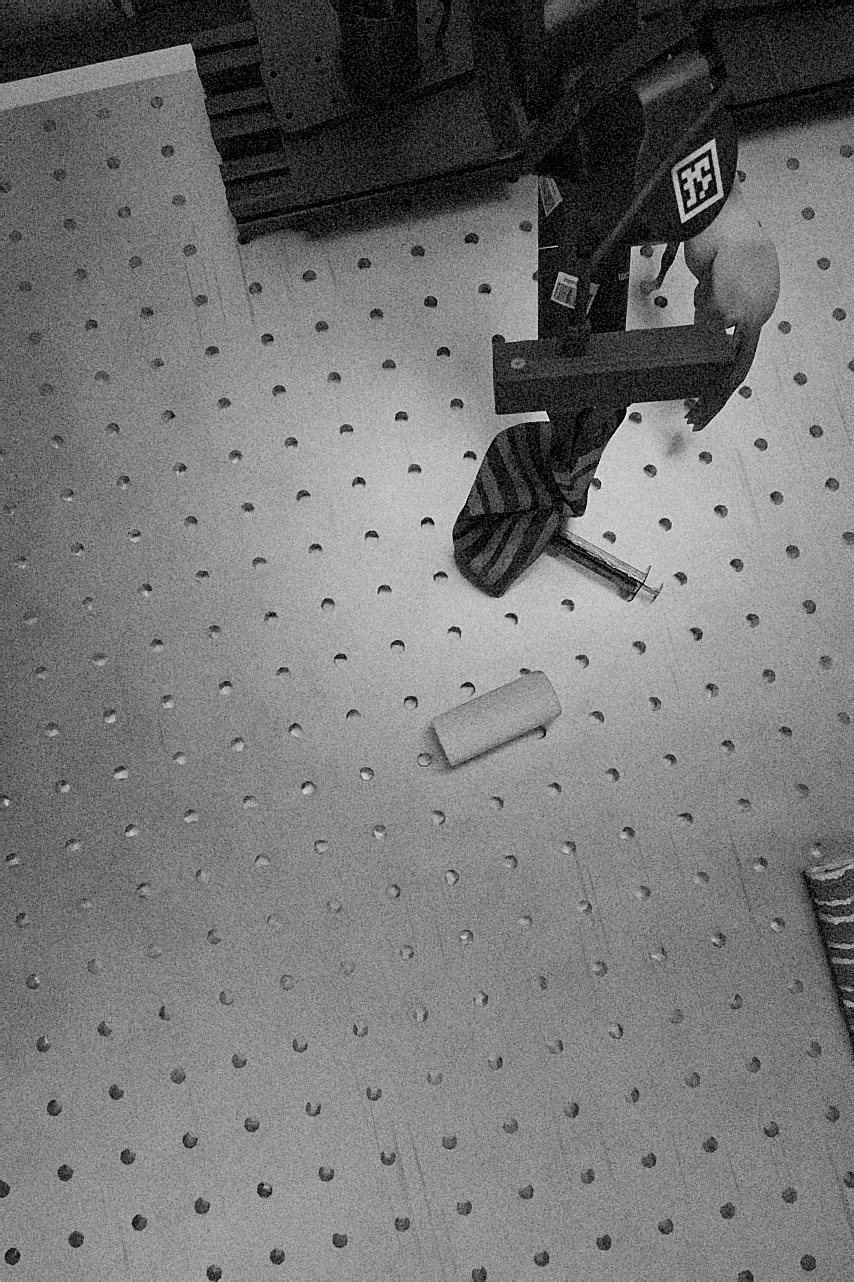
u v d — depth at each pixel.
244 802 0.531
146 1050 0.508
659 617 0.538
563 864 0.520
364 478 0.550
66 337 0.562
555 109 0.317
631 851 0.521
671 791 0.525
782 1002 0.510
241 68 0.544
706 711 0.531
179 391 0.557
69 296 0.565
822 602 0.539
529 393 0.335
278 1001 0.511
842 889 0.495
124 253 0.569
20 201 0.574
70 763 0.528
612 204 0.309
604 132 0.305
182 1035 0.509
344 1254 0.494
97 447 0.553
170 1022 0.510
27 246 0.570
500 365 0.331
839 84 0.563
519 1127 0.502
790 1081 0.504
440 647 0.536
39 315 0.564
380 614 0.539
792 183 0.573
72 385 0.558
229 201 0.530
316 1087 0.505
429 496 0.548
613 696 0.532
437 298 0.564
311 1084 0.505
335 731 0.530
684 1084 0.504
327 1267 0.493
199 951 0.515
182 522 0.547
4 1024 0.510
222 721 0.531
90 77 0.588
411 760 0.528
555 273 0.375
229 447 0.553
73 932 0.516
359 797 0.525
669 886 0.518
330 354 0.560
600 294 0.373
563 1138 0.501
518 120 0.327
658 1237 0.494
